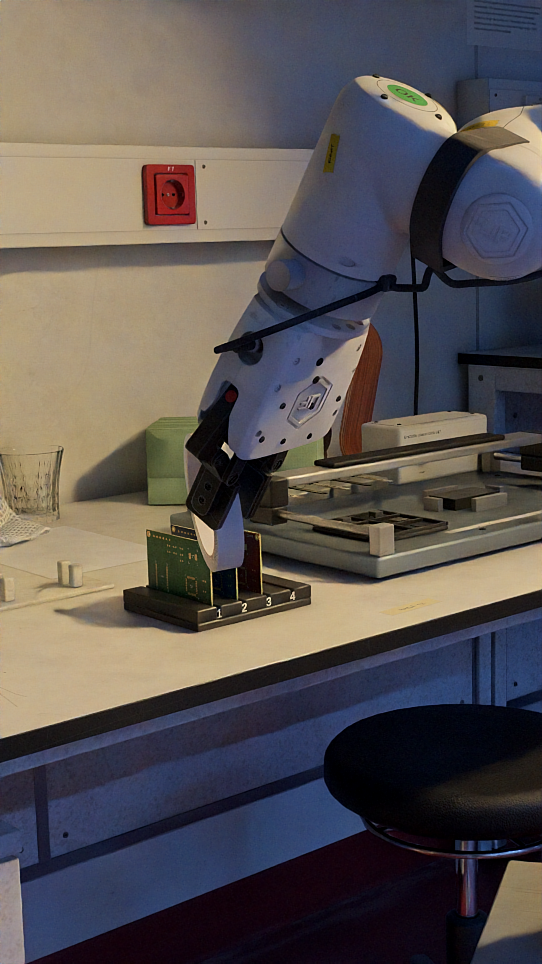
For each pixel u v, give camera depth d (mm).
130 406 2052
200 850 2226
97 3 1947
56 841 1958
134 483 2071
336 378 943
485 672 2491
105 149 1894
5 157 1798
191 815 2105
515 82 2398
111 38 1967
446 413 2008
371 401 2173
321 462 1675
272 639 1292
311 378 915
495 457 1974
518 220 814
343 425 2137
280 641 1285
